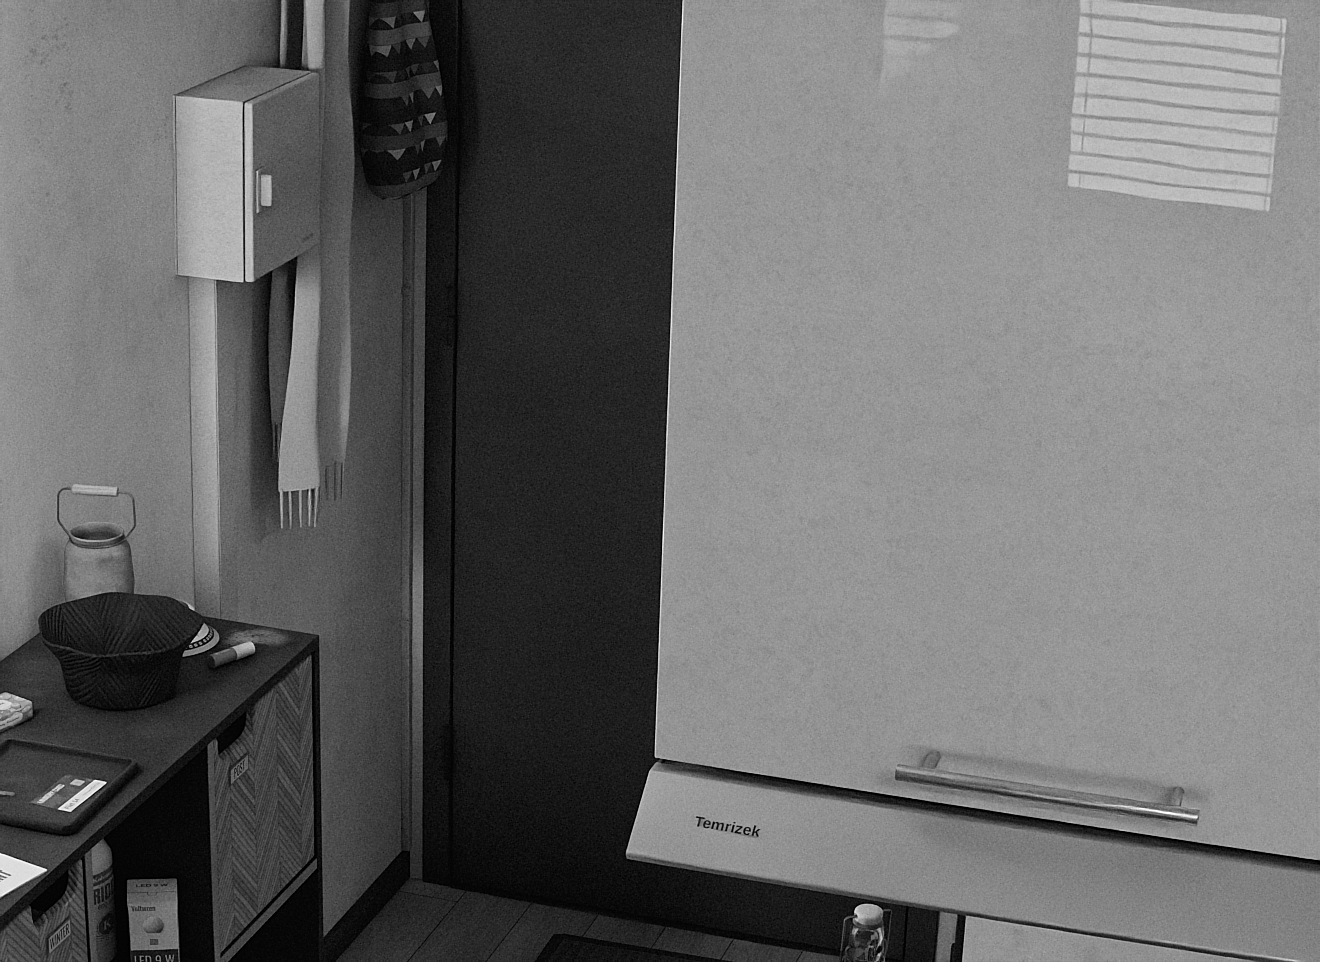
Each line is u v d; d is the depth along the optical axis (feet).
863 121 6.459
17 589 12.045
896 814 6.928
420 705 16.732
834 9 6.397
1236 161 6.231
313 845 12.538
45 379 12.043
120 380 12.722
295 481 14.215
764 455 6.788
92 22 11.992
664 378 15.607
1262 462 6.428
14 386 11.790
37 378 11.973
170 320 13.128
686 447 6.842
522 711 16.524
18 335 11.763
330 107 13.916
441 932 16.499
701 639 6.990
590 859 16.702
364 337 15.428
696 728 7.070
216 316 13.264
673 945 16.455
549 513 16.072
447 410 16.038
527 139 15.407
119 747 11.127
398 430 16.097
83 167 12.106
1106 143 6.307
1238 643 6.580
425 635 16.535
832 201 6.541
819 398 6.702
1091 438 6.533
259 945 12.835
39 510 12.146
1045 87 6.309
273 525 14.589
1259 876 6.681
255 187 12.882
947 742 6.880
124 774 10.791
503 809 16.771
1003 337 6.521
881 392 6.651
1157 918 6.671
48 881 10.105
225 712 11.482
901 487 6.710
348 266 14.255
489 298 15.768
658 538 15.920
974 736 6.854
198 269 13.058
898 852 6.874
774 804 6.996
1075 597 6.666
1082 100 6.293
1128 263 6.378
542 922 16.662
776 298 6.655
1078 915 6.710
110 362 12.604
